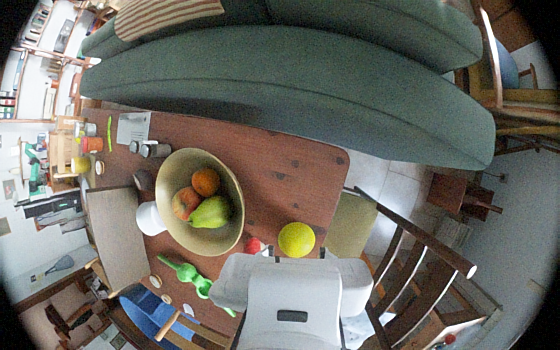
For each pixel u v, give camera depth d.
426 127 0.225
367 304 0.420
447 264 0.215
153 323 0.787
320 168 0.308
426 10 0.117
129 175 0.418
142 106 0.781
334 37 0.227
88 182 0.515
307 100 0.283
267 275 0.092
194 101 0.472
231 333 0.444
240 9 0.245
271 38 0.244
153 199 0.404
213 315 0.440
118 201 0.341
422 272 0.825
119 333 0.765
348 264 0.186
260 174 0.331
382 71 0.218
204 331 0.555
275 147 0.318
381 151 0.555
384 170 0.956
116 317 0.780
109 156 0.438
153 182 0.395
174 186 0.341
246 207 0.347
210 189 0.302
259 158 0.327
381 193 0.979
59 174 0.523
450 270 0.200
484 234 0.568
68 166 1.109
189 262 0.411
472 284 0.471
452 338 0.266
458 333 0.291
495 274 0.356
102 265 0.278
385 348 0.241
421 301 0.242
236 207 0.330
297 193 0.323
